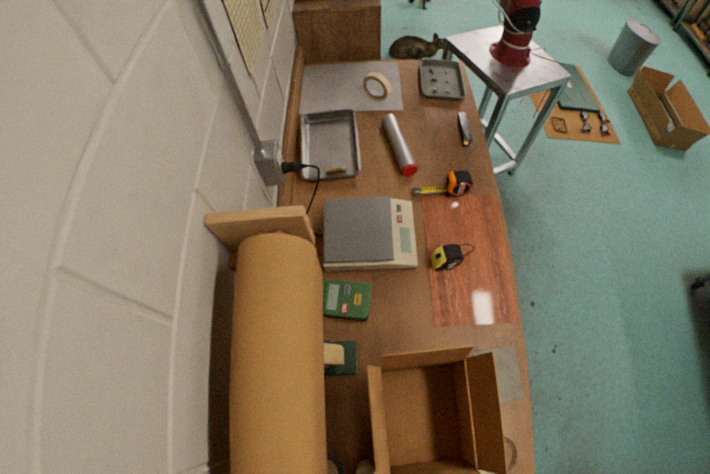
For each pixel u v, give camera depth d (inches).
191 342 17.71
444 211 40.39
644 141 88.31
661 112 79.63
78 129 8.92
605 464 62.55
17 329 6.87
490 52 51.72
